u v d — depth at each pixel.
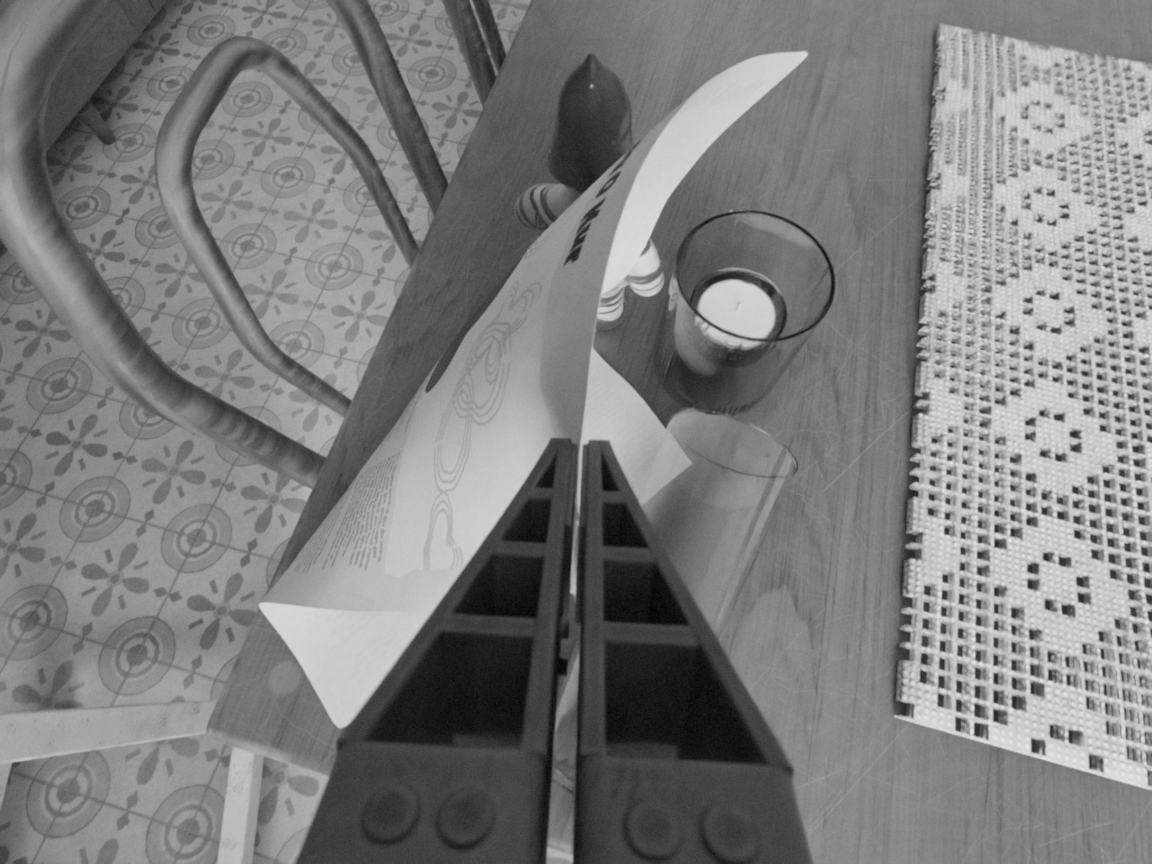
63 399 1.168
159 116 1.450
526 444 0.146
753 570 0.297
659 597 0.079
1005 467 0.313
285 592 0.241
